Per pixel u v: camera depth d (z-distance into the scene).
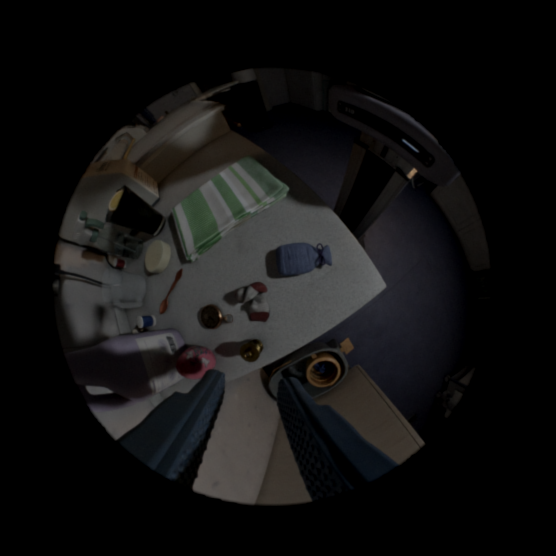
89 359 0.076
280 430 0.566
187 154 0.318
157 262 0.268
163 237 0.304
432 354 0.744
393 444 0.177
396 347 0.845
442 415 0.511
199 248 0.257
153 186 0.300
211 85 1.138
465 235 0.573
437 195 0.704
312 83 0.625
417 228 0.869
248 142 0.290
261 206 0.244
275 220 0.253
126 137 0.276
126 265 0.335
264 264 0.249
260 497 0.147
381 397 0.420
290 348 0.230
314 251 0.217
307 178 1.086
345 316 0.218
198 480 0.128
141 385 0.135
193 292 0.271
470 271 0.664
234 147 0.297
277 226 0.251
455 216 0.609
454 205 0.555
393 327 0.868
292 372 0.974
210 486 0.127
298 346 0.228
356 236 0.742
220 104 0.218
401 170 0.244
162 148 0.244
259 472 0.278
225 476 0.193
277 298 0.240
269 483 0.223
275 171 0.264
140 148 0.289
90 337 0.174
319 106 1.051
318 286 0.230
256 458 0.340
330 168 1.056
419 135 0.059
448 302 0.748
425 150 0.071
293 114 1.222
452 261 0.755
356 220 0.638
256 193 0.252
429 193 0.832
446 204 0.652
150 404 0.233
